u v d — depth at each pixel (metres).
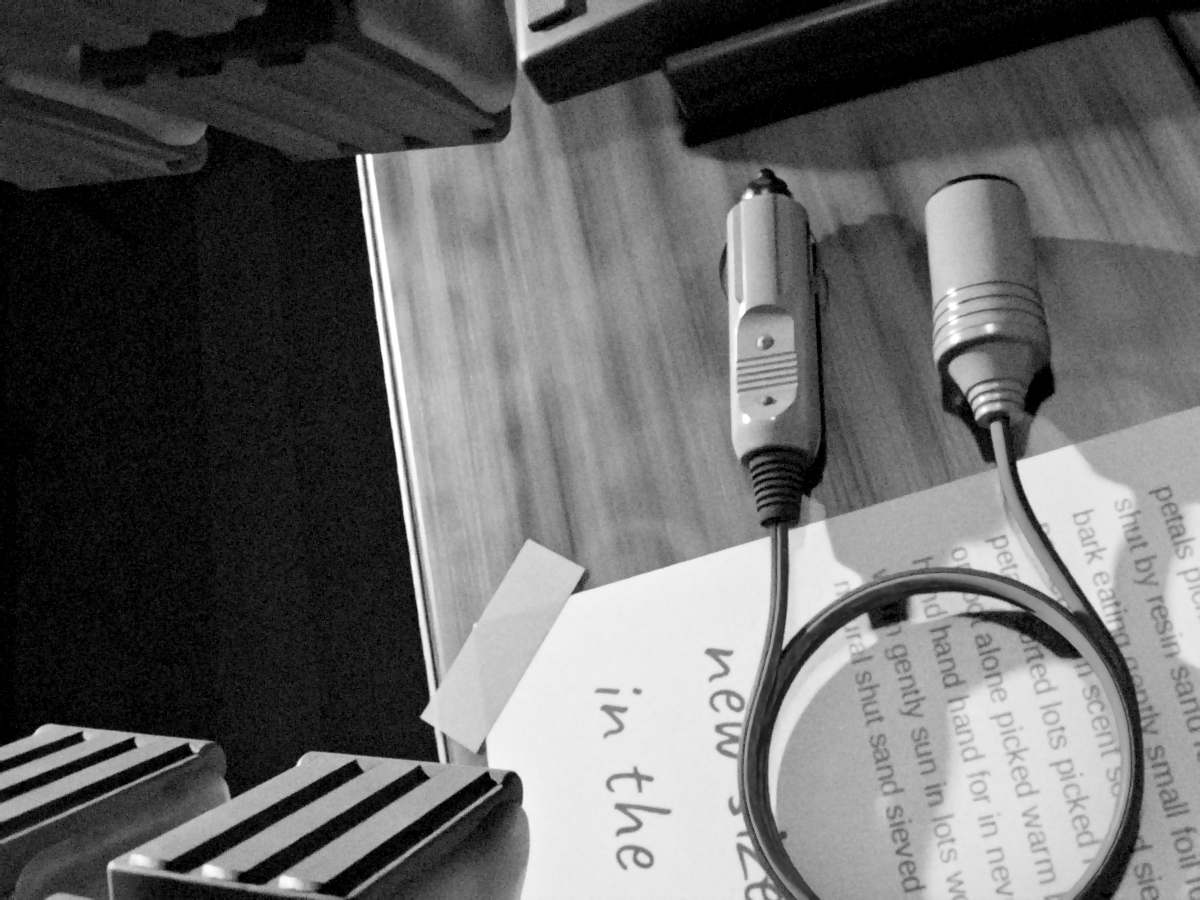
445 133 0.099
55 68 0.094
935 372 0.308
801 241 0.317
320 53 0.080
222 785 0.114
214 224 1.813
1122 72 0.319
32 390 1.830
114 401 1.756
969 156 0.326
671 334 0.340
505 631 0.324
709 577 0.310
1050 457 0.289
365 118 0.097
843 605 0.282
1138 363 0.290
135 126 0.104
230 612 1.544
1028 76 0.329
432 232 0.385
